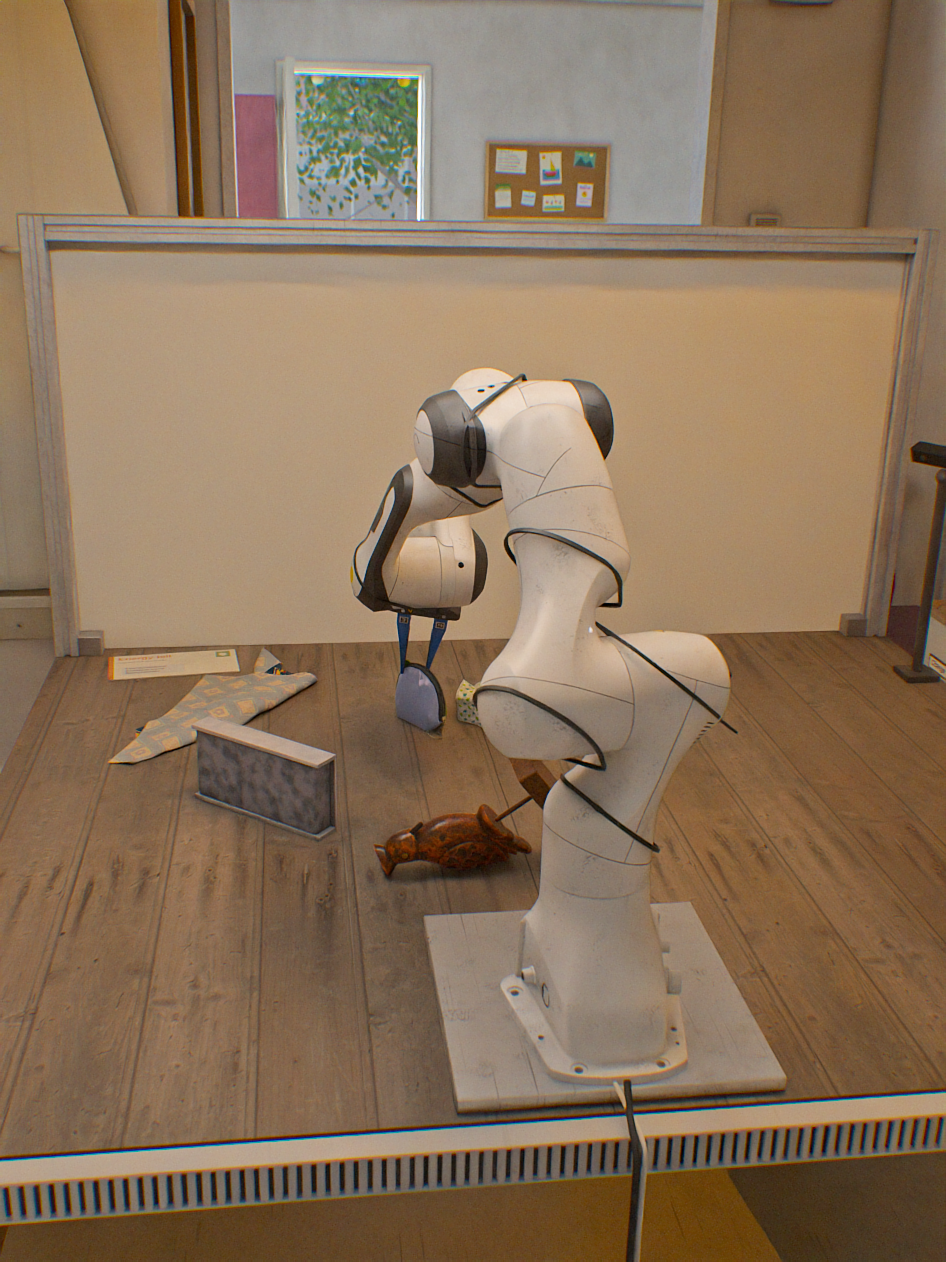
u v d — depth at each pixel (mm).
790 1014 1354
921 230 2244
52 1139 1158
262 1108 1202
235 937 1469
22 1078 1234
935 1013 1361
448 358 2252
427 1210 1836
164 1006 1345
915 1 3326
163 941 1458
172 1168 1131
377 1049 1286
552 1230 1806
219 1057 1270
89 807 1760
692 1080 1226
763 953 1460
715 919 1525
